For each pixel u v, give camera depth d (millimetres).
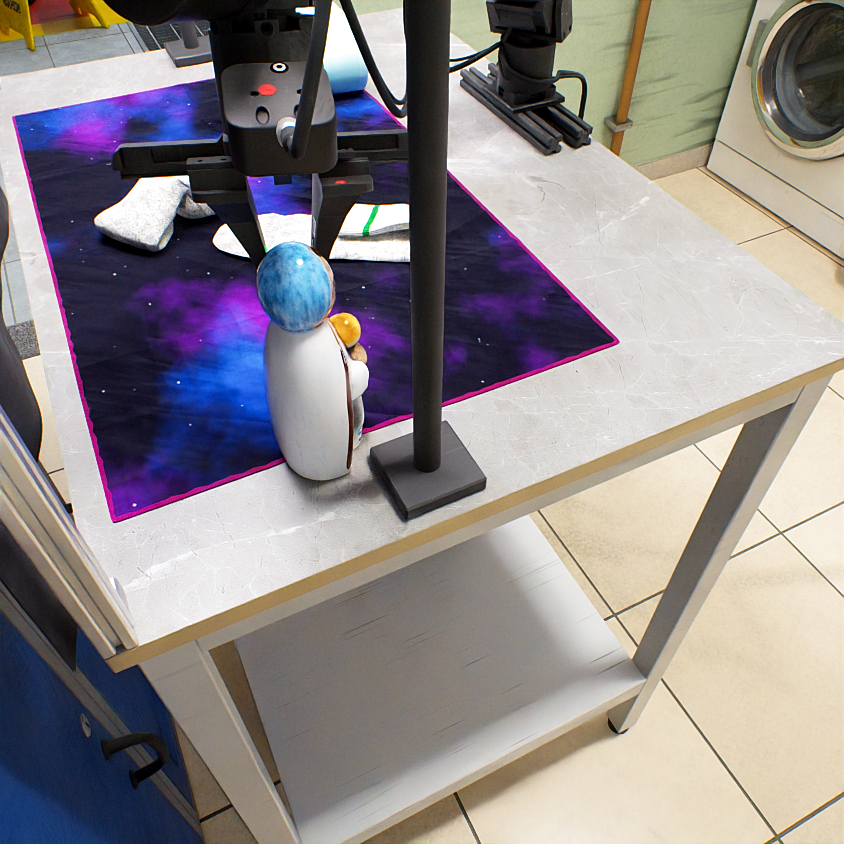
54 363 576
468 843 1108
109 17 3377
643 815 1133
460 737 988
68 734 607
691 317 612
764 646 1318
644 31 1937
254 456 510
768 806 1142
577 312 615
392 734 990
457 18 1742
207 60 960
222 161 386
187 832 959
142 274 652
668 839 1111
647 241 687
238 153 316
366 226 664
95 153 798
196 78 930
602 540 1469
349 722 1001
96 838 582
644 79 2115
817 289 2014
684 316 613
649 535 1477
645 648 1013
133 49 3133
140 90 906
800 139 2031
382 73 939
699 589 861
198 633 436
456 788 976
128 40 3198
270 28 358
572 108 2069
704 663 1297
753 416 603
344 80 860
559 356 579
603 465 522
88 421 533
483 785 1162
